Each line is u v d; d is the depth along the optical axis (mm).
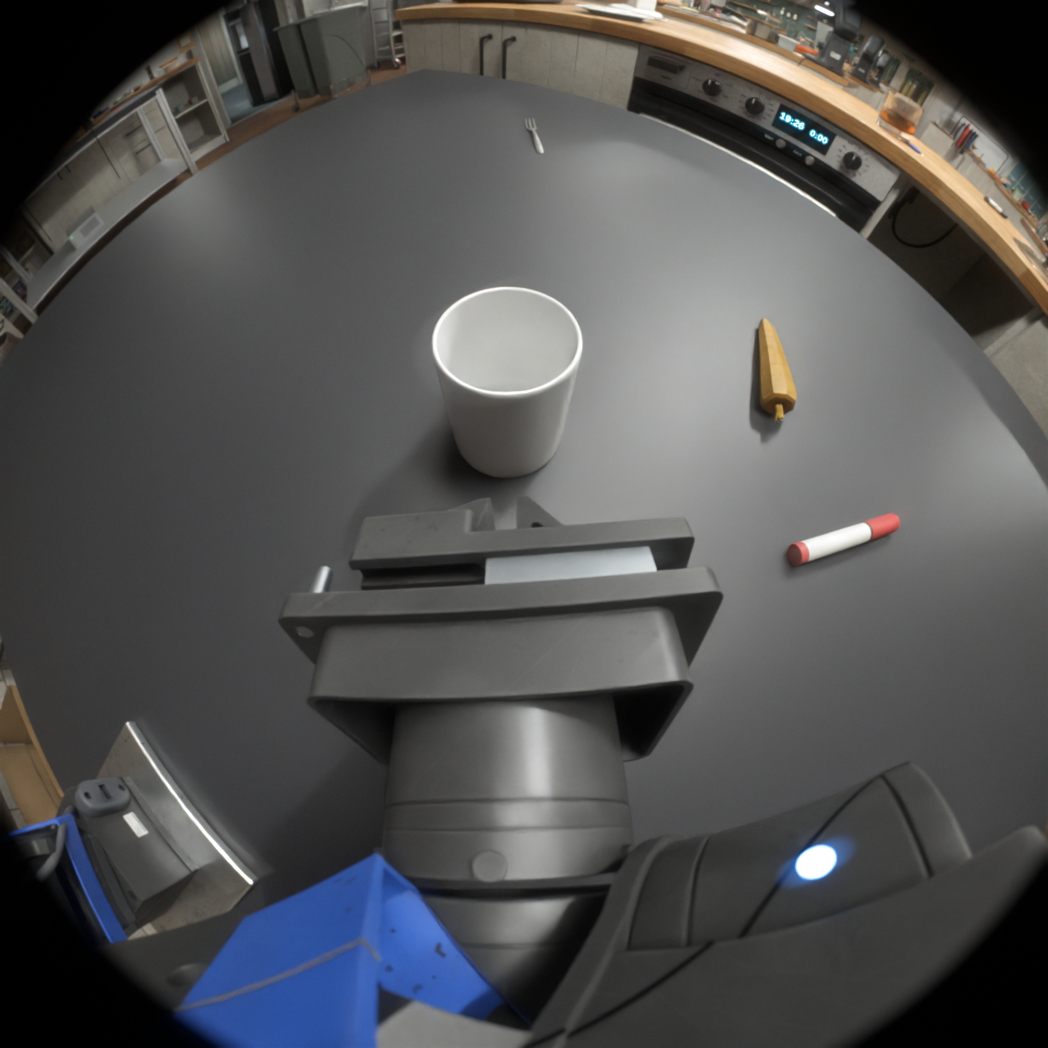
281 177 427
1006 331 442
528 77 674
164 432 290
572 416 311
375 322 331
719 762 241
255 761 222
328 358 317
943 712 252
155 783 194
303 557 267
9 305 1225
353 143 459
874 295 413
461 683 78
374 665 81
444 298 342
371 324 330
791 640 269
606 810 68
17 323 1324
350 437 296
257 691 237
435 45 659
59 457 275
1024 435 381
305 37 1345
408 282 348
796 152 513
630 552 99
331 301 339
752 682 259
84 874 90
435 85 569
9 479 261
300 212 391
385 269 354
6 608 218
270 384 308
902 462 326
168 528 265
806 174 540
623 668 78
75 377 308
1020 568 305
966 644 273
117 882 115
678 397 323
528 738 73
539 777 67
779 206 459
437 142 455
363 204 393
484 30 574
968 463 340
